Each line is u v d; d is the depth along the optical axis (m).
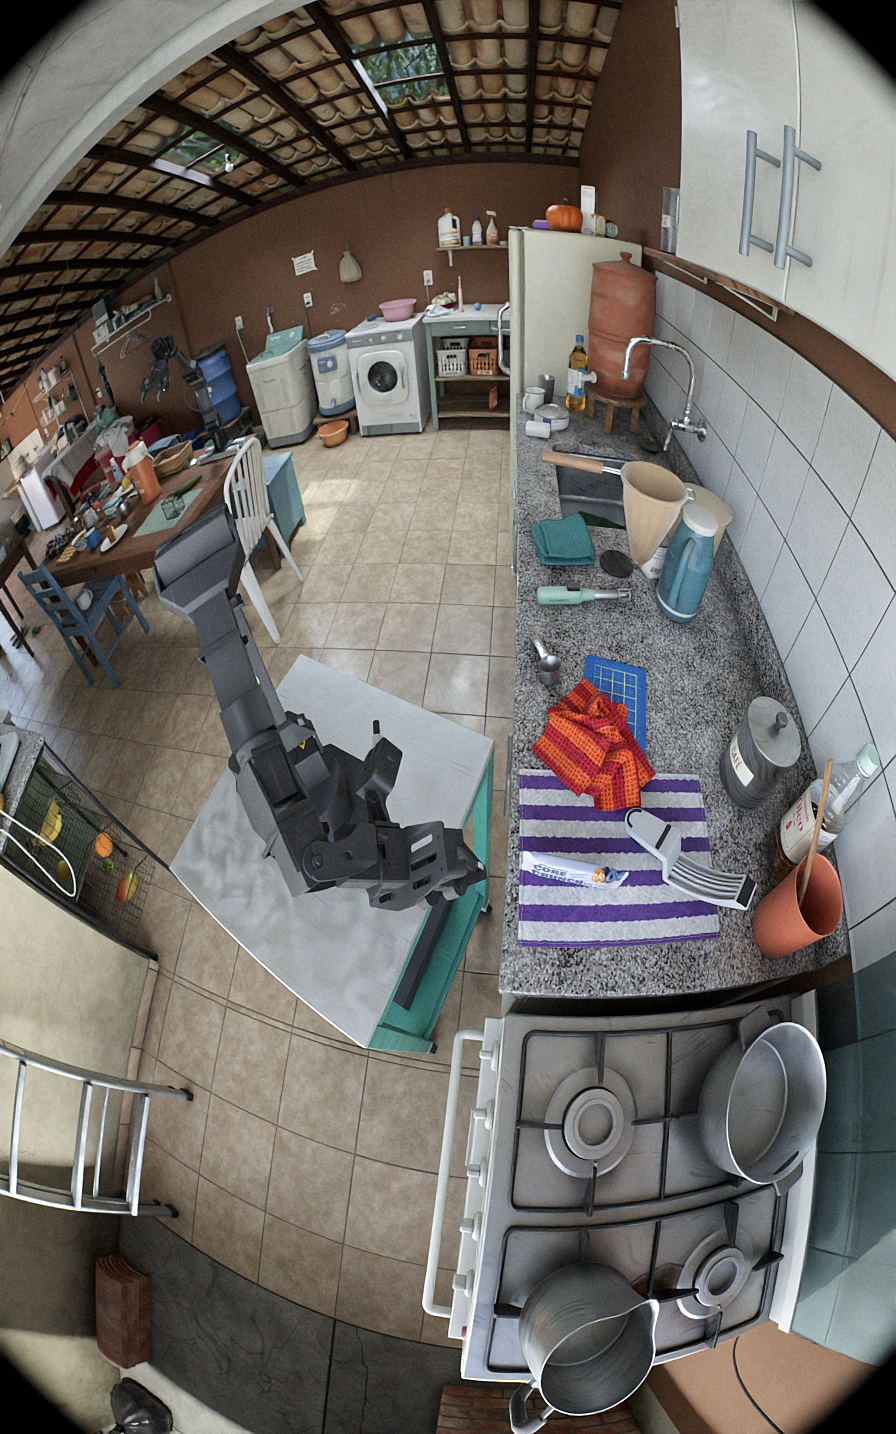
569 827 0.658
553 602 0.907
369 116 1.587
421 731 0.779
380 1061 1.208
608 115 1.141
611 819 0.657
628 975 0.533
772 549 0.707
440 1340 0.665
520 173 2.144
